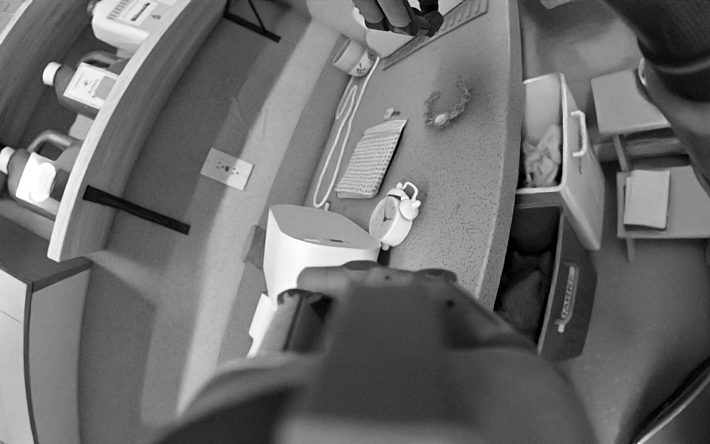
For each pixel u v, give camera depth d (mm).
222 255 640
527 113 768
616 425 499
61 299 328
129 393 497
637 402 476
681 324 443
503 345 58
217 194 633
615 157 787
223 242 641
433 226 314
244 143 663
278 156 708
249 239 569
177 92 569
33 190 284
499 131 271
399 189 361
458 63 369
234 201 654
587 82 585
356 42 634
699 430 171
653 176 490
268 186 696
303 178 724
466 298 84
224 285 641
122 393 487
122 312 510
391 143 425
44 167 297
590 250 825
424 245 316
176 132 576
